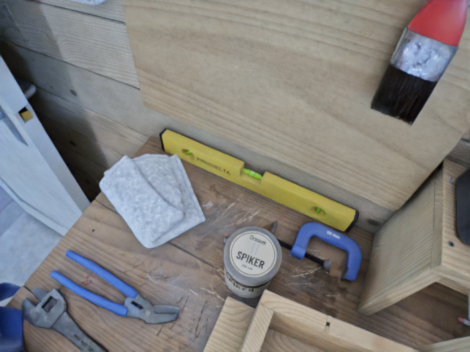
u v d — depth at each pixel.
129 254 0.510
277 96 0.406
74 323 0.423
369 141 0.385
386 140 0.370
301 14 0.307
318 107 0.387
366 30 0.285
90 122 0.804
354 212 0.529
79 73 0.651
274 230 0.545
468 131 0.330
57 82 0.732
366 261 0.525
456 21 0.210
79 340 0.407
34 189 0.996
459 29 0.213
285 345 0.416
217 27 0.369
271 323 0.400
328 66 0.337
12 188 1.244
